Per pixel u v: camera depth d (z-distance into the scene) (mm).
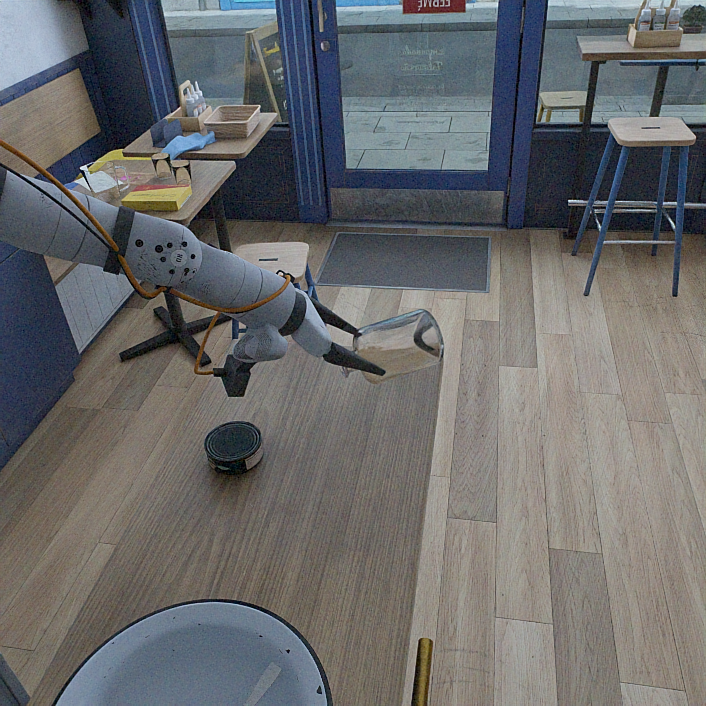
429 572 2069
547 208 3830
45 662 1898
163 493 969
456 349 2996
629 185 3678
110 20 3620
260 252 2872
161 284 724
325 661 751
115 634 716
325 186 4018
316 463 1001
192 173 2848
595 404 2650
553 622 1913
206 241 4009
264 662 731
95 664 693
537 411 2635
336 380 1159
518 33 3338
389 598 811
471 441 2521
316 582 835
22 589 2099
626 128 3021
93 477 2477
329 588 827
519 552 2110
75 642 787
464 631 1905
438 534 2183
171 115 3328
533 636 1882
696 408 2600
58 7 3447
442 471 2405
